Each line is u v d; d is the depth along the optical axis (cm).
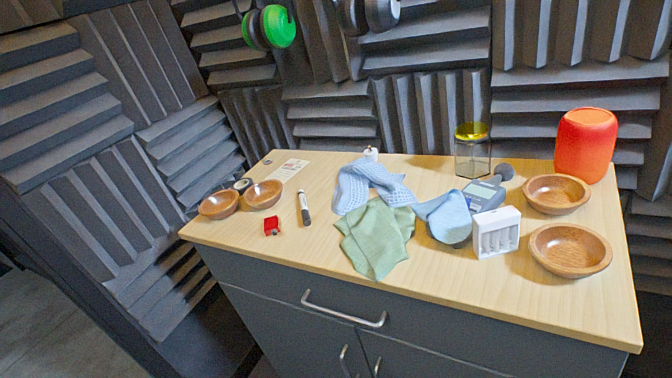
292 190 89.3
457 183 75.1
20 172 74.8
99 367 169.6
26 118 74.3
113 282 93.9
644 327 94.6
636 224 76.4
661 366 99.9
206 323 125.3
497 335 54.5
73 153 81.7
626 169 72.1
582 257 51.1
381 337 72.4
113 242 92.0
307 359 101.3
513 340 53.4
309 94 95.3
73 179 83.2
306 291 73.9
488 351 58.1
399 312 63.5
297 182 92.0
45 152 79.4
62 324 201.7
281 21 75.9
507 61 68.0
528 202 65.1
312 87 95.6
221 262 87.8
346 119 97.3
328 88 92.7
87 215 86.7
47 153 79.5
